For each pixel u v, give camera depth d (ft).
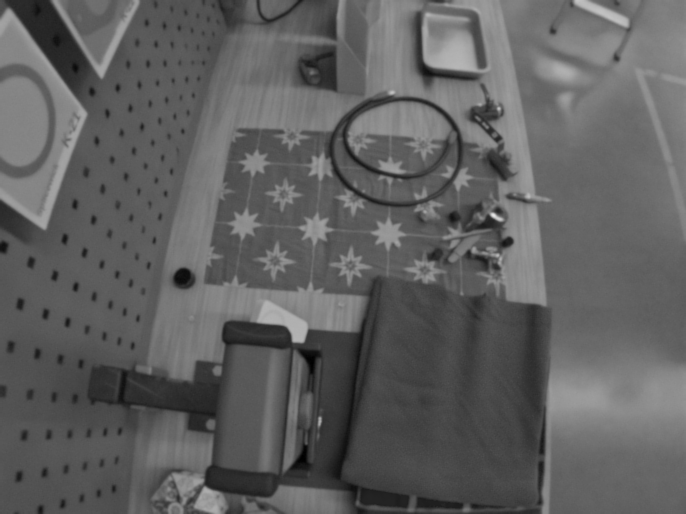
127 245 1.644
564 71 6.382
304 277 2.068
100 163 1.389
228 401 0.568
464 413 1.757
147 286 1.851
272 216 2.179
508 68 2.551
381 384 1.807
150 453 1.781
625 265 5.204
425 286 2.035
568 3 6.165
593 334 4.893
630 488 4.221
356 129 2.367
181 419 1.838
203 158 2.307
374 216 2.178
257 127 2.376
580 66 6.443
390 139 2.341
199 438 1.810
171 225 2.078
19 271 1.015
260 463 0.540
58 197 1.171
